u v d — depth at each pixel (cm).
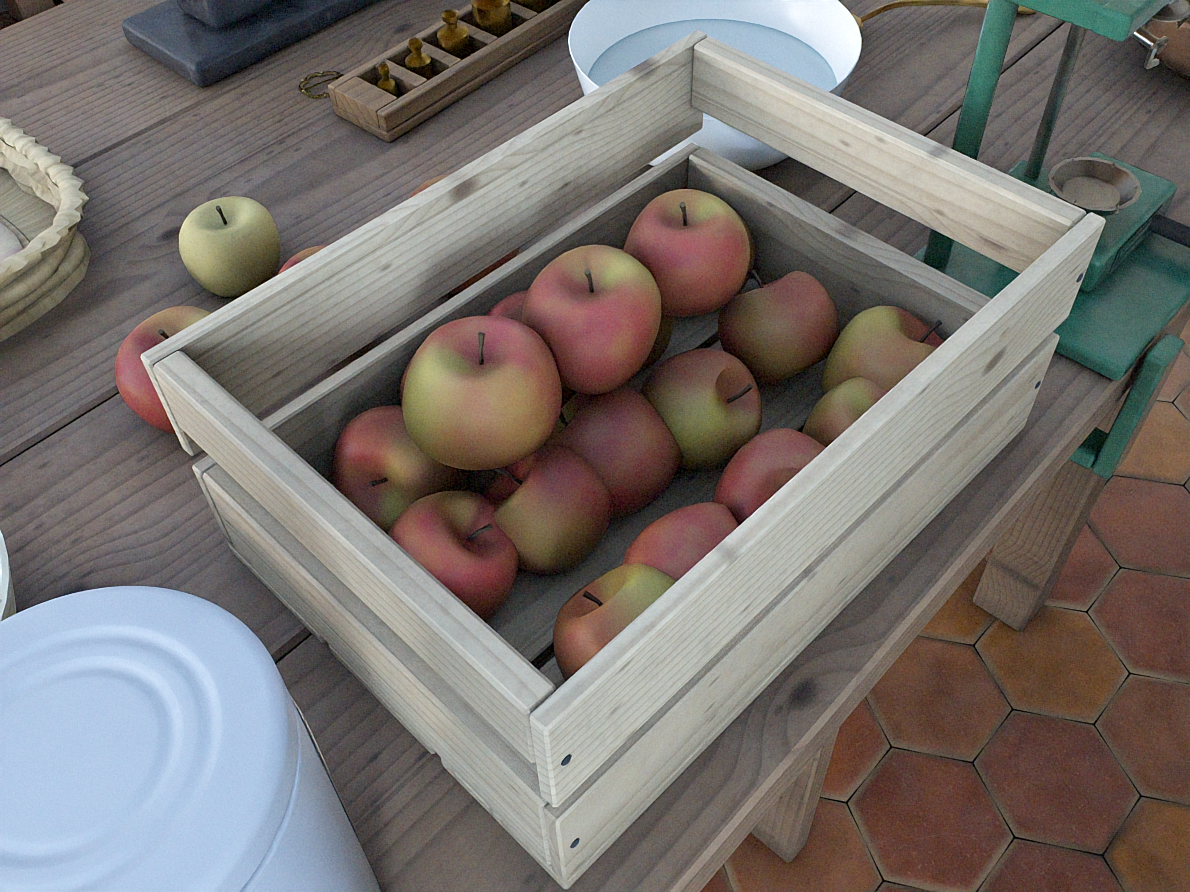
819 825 128.7
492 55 89.6
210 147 86.1
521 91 90.0
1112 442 73.3
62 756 33.6
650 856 50.4
